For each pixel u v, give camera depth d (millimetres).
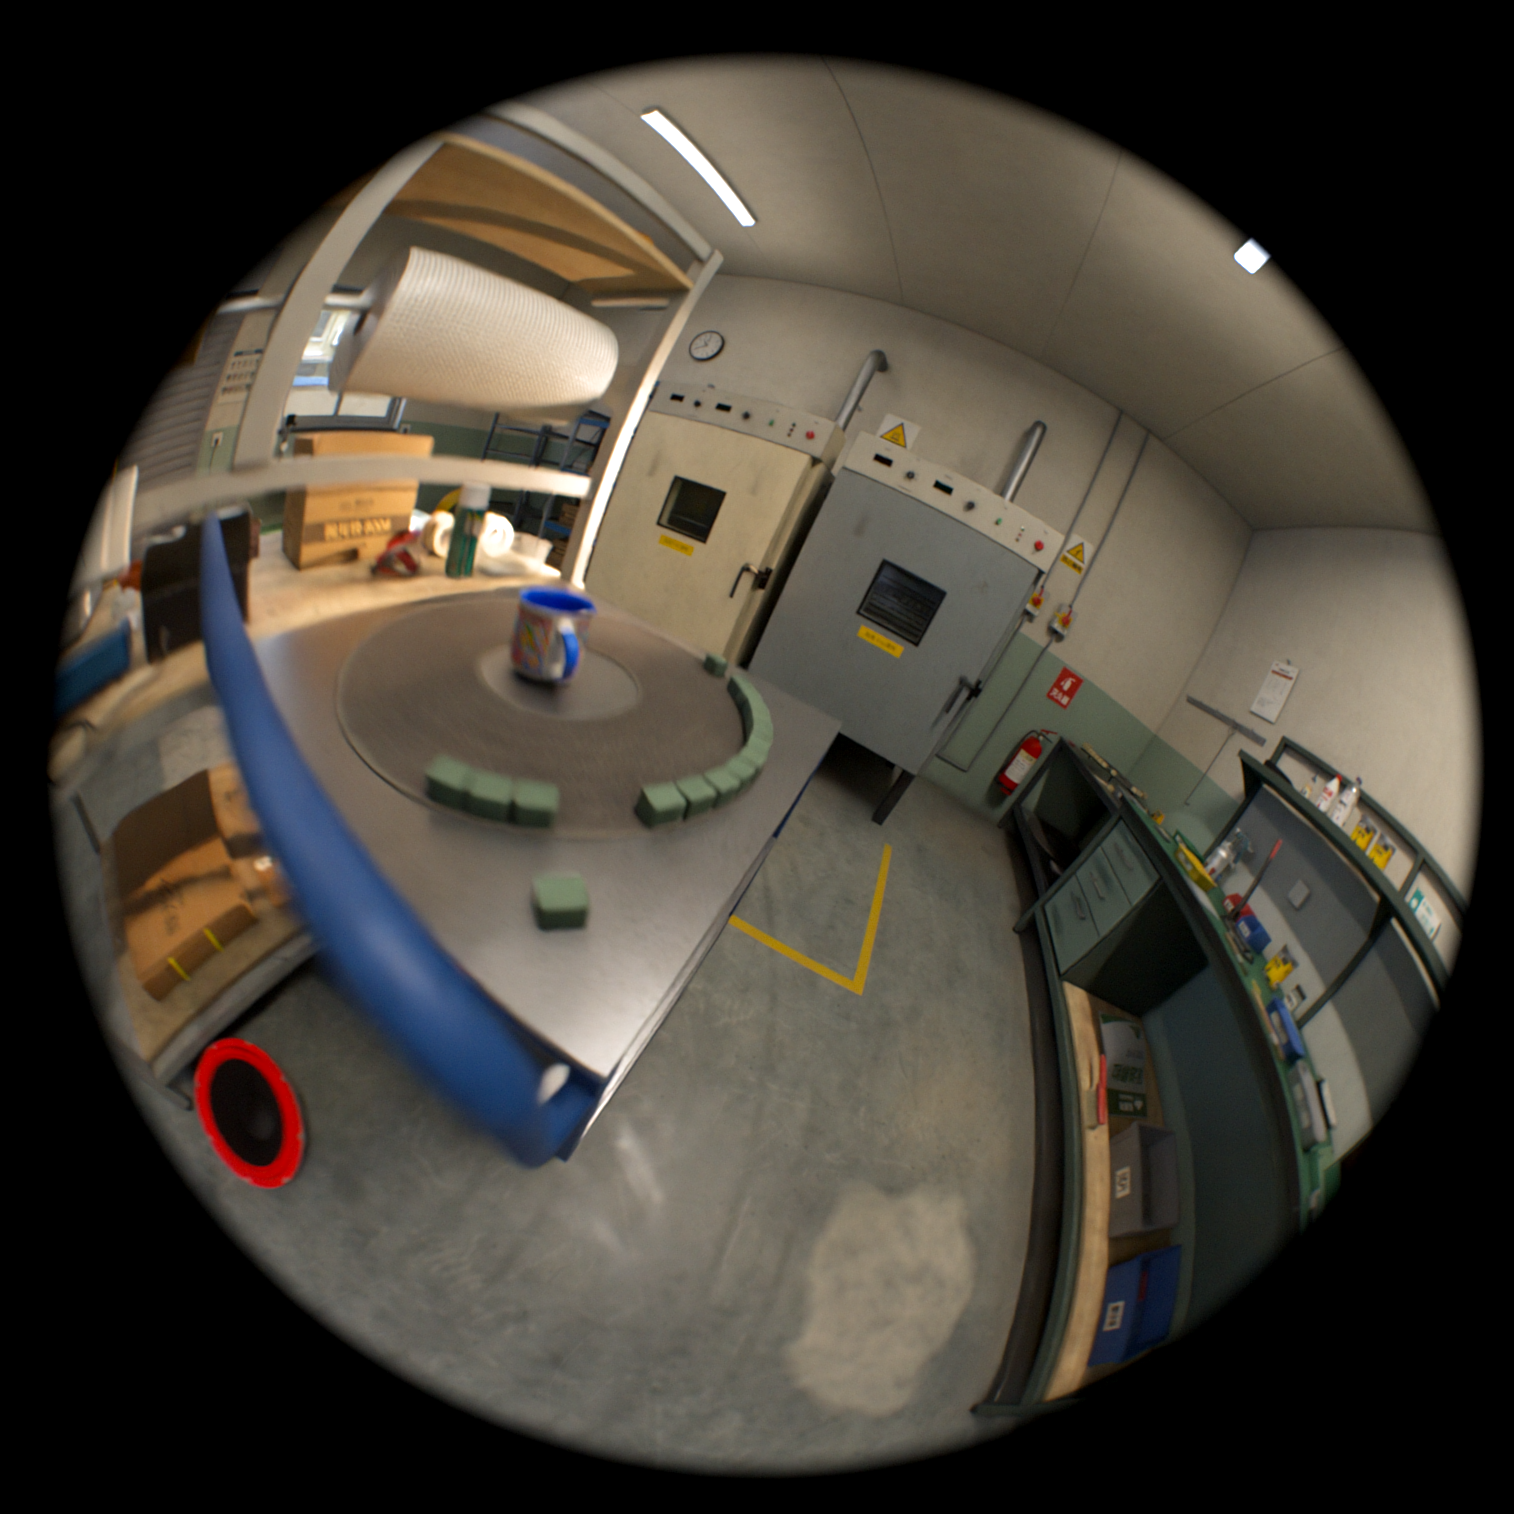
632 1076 819
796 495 1702
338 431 1495
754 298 1956
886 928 1586
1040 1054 1252
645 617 2102
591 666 554
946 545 1541
